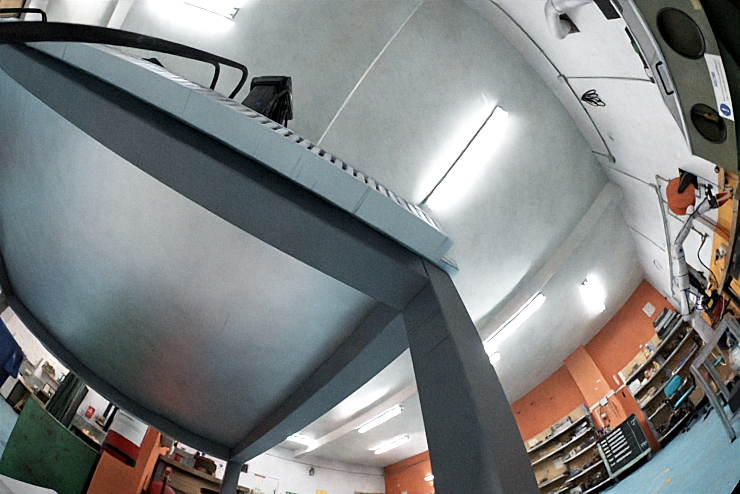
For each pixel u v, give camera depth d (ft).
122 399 1.715
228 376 1.340
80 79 0.504
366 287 0.823
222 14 5.369
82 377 1.521
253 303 1.060
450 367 0.542
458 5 5.371
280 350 1.197
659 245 6.263
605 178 7.550
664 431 3.666
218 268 0.982
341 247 0.759
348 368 1.018
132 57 0.602
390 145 7.489
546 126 6.915
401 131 7.292
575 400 10.941
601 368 10.498
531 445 11.506
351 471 19.351
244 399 1.466
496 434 0.368
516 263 9.365
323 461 19.084
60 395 6.871
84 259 0.986
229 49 6.035
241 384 1.373
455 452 0.382
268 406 1.491
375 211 0.781
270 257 0.955
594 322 11.531
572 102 5.860
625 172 5.907
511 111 6.814
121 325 1.207
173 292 1.051
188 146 0.620
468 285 9.807
